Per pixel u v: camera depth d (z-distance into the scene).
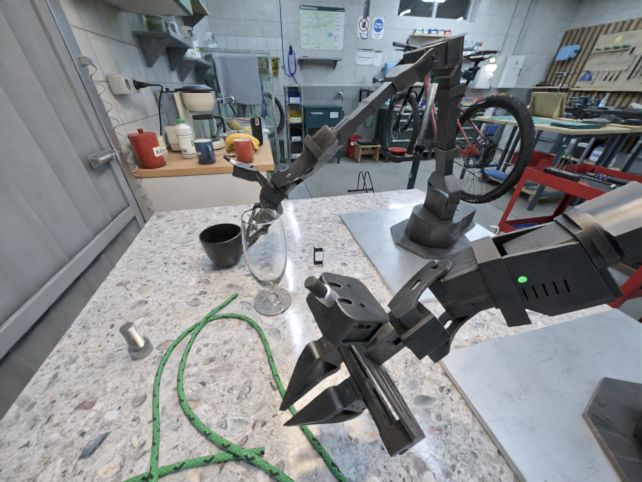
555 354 0.386
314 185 3.430
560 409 0.320
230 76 2.376
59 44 0.665
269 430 0.308
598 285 0.168
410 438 0.171
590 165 1.359
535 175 1.254
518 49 4.458
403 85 0.433
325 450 0.287
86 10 0.860
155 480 0.258
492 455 0.289
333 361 0.251
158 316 0.458
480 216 2.647
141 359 0.386
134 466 0.278
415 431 0.177
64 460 0.282
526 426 0.304
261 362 0.384
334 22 3.709
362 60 4.057
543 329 0.426
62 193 0.639
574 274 0.170
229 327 0.439
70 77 0.692
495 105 1.576
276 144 2.876
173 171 1.026
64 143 0.669
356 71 4.127
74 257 0.643
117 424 0.312
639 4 3.644
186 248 0.649
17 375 0.489
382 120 4.485
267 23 3.552
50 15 0.646
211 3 3.317
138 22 1.253
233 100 2.326
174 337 0.420
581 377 0.356
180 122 1.089
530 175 1.278
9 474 0.272
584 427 0.303
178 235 0.704
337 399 0.204
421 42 4.101
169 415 0.321
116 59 1.013
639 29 3.636
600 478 0.264
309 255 0.626
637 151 2.653
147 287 0.523
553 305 0.185
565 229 0.176
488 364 0.371
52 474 0.272
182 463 0.275
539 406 0.323
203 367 0.376
